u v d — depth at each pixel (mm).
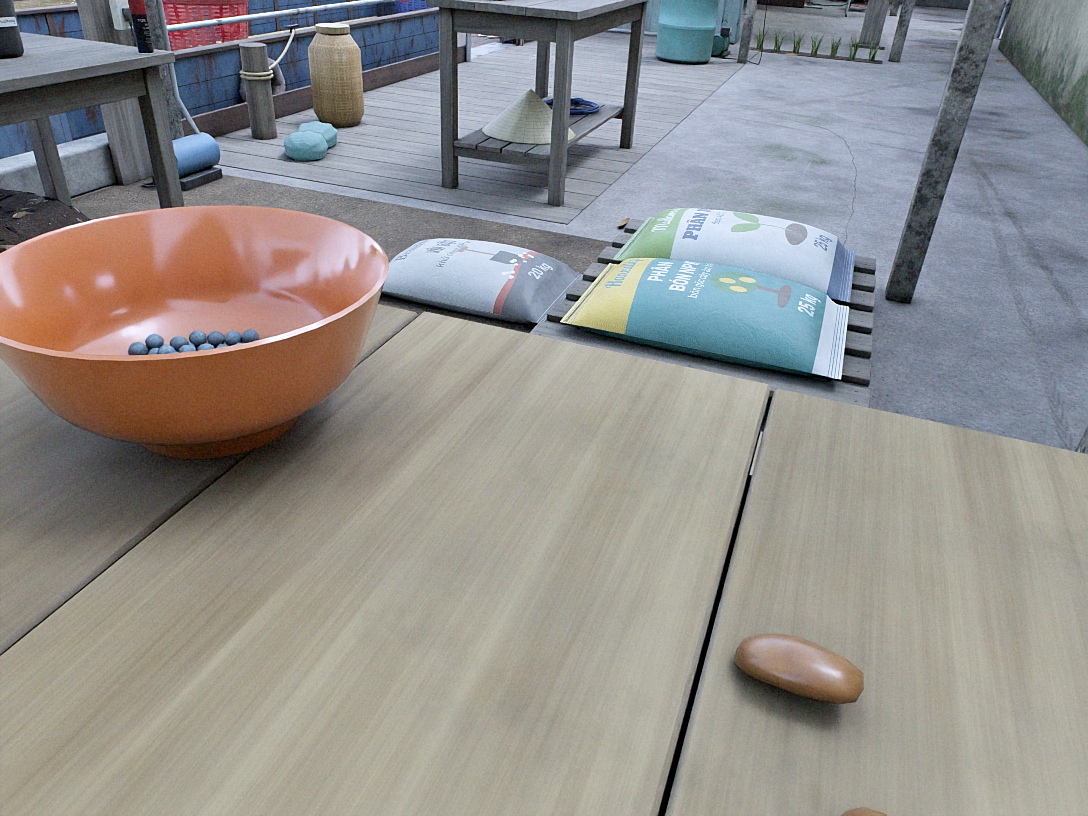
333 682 261
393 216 3063
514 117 3356
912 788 241
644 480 364
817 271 2186
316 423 389
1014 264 2975
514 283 2324
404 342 465
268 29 6661
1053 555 336
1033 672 281
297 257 423
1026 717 265
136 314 408
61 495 335
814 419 418
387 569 307
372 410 402
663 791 237
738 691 268
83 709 248
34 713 246
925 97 5915
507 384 430
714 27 6564
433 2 3005
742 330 1844
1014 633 297
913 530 345
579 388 431
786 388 1800
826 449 395
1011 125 5194
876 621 298
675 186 3608
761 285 1979
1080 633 298
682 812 230
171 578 297
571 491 354
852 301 2241
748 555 326
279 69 4313
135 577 296
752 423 410
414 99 4886
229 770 233
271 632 277
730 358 1858
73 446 365
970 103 2281
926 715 263
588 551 321
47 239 374
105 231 396
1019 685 276
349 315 325
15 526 318
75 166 3027
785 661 259
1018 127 5151
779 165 4020
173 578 297
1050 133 5043
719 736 253
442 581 303
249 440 365
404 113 4549
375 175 3502
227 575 299
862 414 425
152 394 296
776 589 310
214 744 240
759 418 415
